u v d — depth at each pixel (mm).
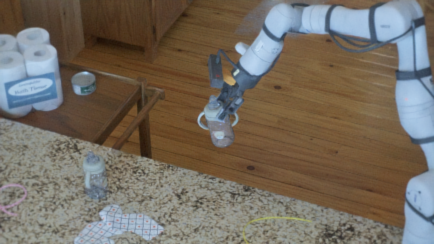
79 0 4690
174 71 4665
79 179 2632
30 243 2429
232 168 4050
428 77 2055
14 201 2561
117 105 3105
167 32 4965
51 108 3083
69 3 4599
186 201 2550
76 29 4733
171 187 2598
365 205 3846
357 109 4383
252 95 4487
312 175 4005
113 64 4724
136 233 2452
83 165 2499
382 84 4544
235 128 4279
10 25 4504
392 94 4475
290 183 3964
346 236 2431
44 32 3105
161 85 4567
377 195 3894
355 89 4515
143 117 3064
